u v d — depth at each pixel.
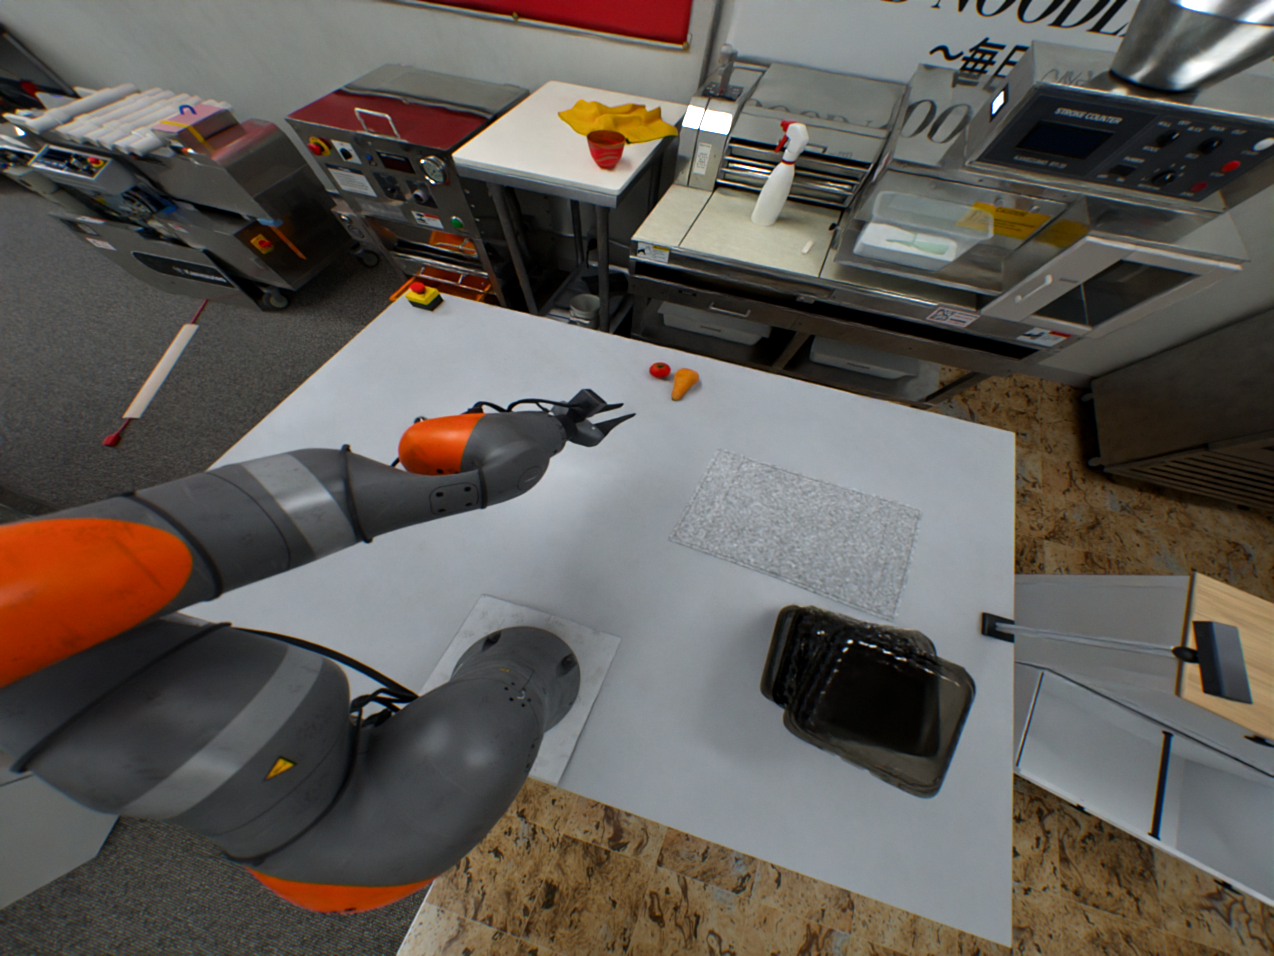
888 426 1.073
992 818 0.694
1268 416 1.371
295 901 0.318
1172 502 1.880
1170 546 1.775
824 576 0.873
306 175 1.662
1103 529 1.799
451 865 0.354
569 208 2.013
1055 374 2.163
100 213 1.954
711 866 1.216
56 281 2.217
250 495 0.307
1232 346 1.557
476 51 1.468
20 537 0.221
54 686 0.265
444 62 1.533
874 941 1.157
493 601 0.810
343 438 0.982
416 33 1.466
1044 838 1.283
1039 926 1.187
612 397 1.077
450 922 1.136
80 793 0.245
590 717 0.736
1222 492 1.708
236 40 1.672
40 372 1.934
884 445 1.044
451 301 1.217
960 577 0.890
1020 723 1.137
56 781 0.245
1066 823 1.303
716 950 1.134
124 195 1.685
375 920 1.132
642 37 1.291
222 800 0.269
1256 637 0.939
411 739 0.371
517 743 0.395
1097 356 1.983
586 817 1.256
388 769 0.354
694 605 0.836
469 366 1.104
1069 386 2.191
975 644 0.825
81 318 2.102
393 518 0.383
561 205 2.009
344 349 1.112
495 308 1.212
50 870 1.060
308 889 0.308
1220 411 1.501
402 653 0.771
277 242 1.810
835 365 1.538
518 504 0.923
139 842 1.184
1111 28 1.019
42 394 1.878
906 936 1.164
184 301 2.190
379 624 0.793
